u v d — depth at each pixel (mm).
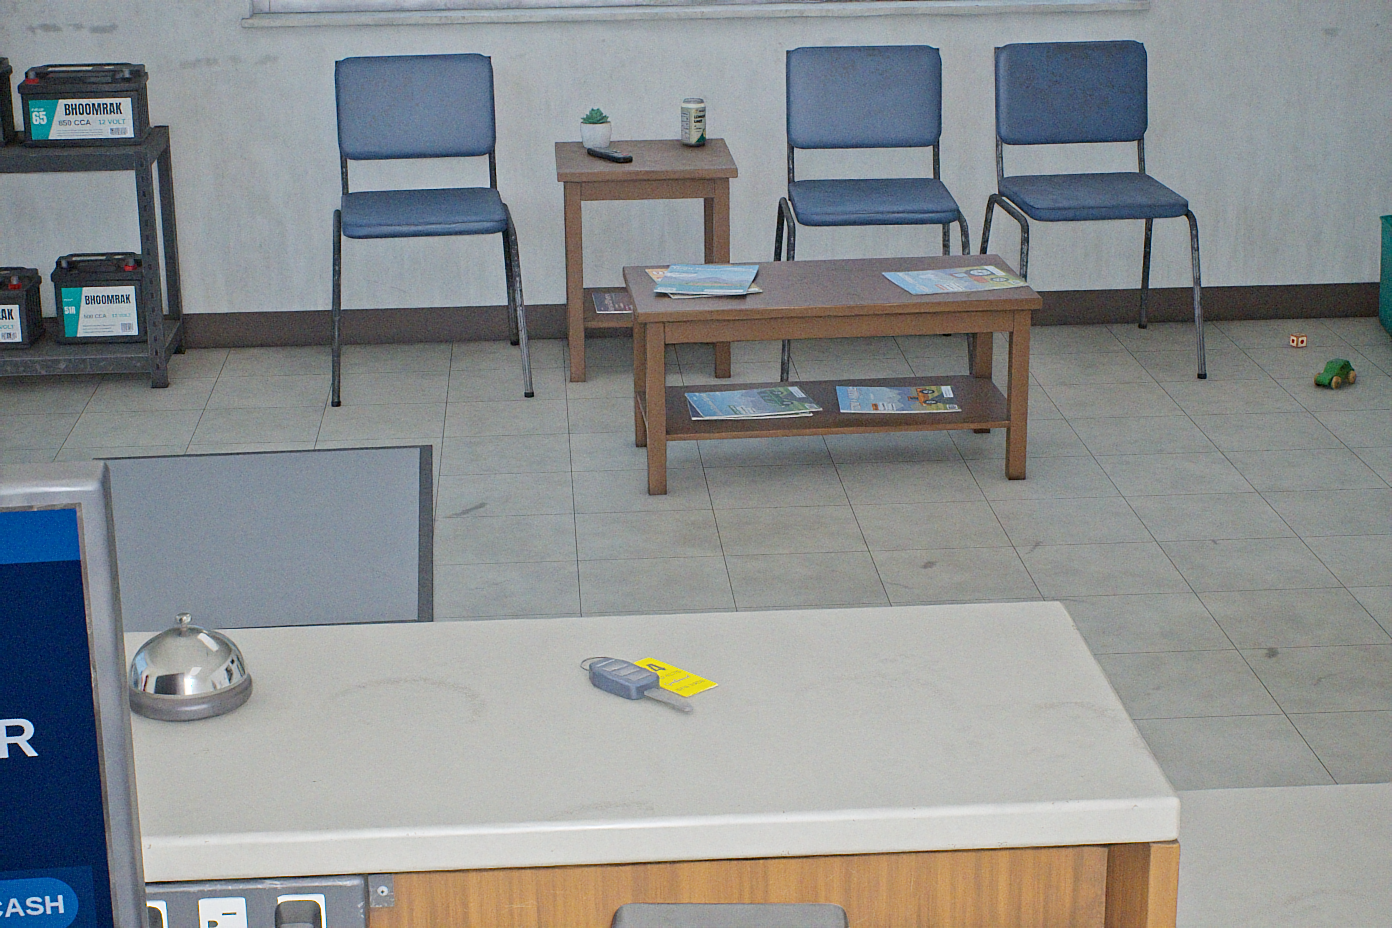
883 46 6569
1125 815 1512
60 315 6483
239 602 4896
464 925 1626
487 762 1574
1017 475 5604
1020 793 1522
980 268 5723
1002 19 6686
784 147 6751
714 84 6687
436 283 6800
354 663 1736
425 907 1621
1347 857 1785
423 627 1801
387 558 5134
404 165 6697
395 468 5725
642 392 5827
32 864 1369
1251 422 6022
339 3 6654
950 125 6764
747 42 6659
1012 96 6593
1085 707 1648
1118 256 6907
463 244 6773
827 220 6242
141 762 1580
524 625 1803
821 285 5598
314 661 1740
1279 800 1877
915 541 5215
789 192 6531
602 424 6066
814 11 6616
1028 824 1509
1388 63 6793
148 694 1639
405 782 1547
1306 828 1830
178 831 1484
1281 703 4371
